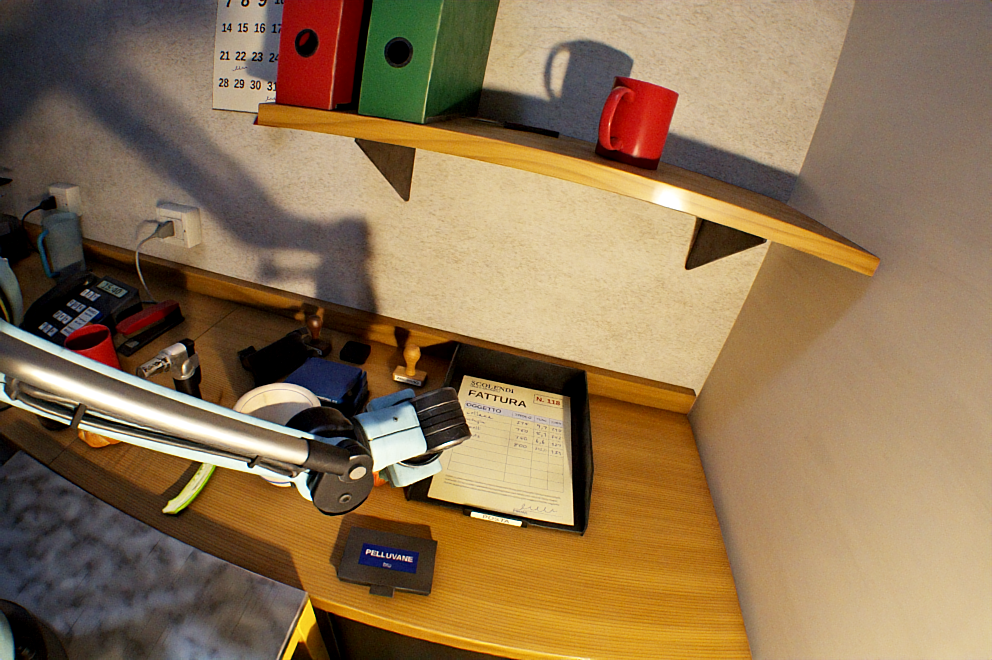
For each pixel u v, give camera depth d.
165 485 0.472
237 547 0.439
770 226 0.422
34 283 0.727
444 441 0.340
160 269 0.856
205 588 0.356
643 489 0.677
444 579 0.481
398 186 0.680
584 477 0.642
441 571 0.489
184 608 0.329
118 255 0.852
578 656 0.424
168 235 0.771
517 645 0.425
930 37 0.351
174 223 0.778
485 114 0.676
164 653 0.284
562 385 0.858
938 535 0.274
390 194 0.757
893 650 0.268
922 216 0.374
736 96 0.613
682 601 0.505
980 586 0.212
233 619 0.340
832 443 0.458
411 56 0.388
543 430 0.747
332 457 0.234
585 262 0.781
